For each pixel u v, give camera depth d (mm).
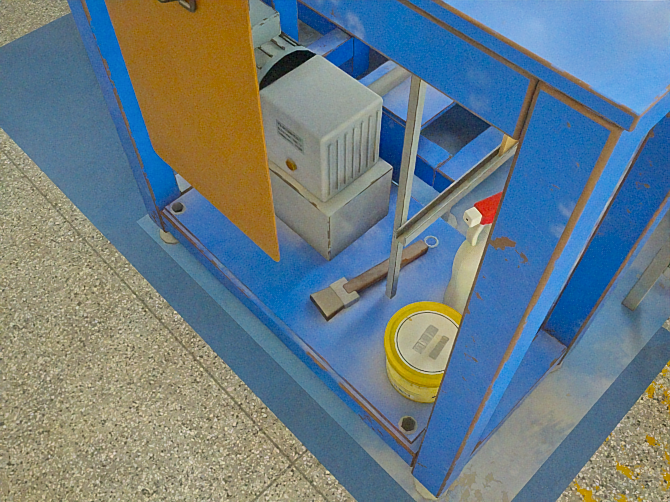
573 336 933
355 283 990
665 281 1147
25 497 946
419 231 848
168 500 943
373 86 973
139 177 1054
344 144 884
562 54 333
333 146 866
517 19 349
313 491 949
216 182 698
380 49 422
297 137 883
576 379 1045
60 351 1075
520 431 998
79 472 965
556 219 391
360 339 955
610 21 348
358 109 871
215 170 678
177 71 598
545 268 426
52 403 1025
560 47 336
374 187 983
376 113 894
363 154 939
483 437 882
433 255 1038
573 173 359
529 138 368
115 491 950
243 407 1021
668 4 356
